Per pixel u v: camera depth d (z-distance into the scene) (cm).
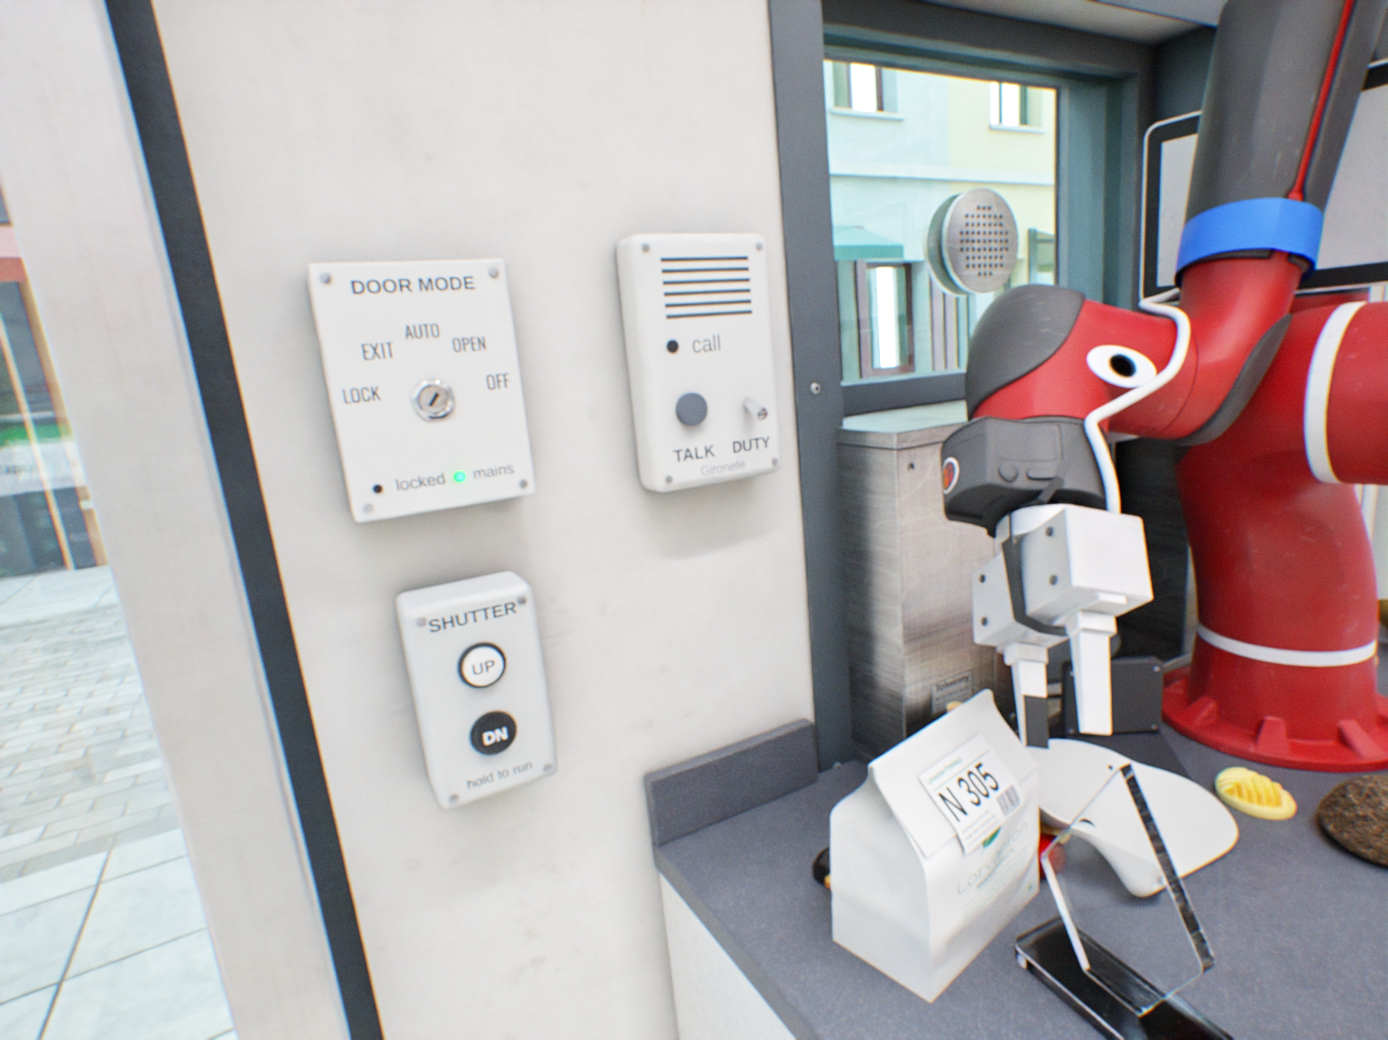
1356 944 47.6
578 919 61.9
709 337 55.8
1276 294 52.0
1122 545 43.3
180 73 41.6
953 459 49.8
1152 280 73.0
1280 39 50.3
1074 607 44.0
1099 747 64.1
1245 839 57.6
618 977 64.7
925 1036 43.7
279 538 47.4
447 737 49.4
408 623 47.3
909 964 47.1
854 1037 44.0
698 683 64.0
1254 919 50.1
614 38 52.6
